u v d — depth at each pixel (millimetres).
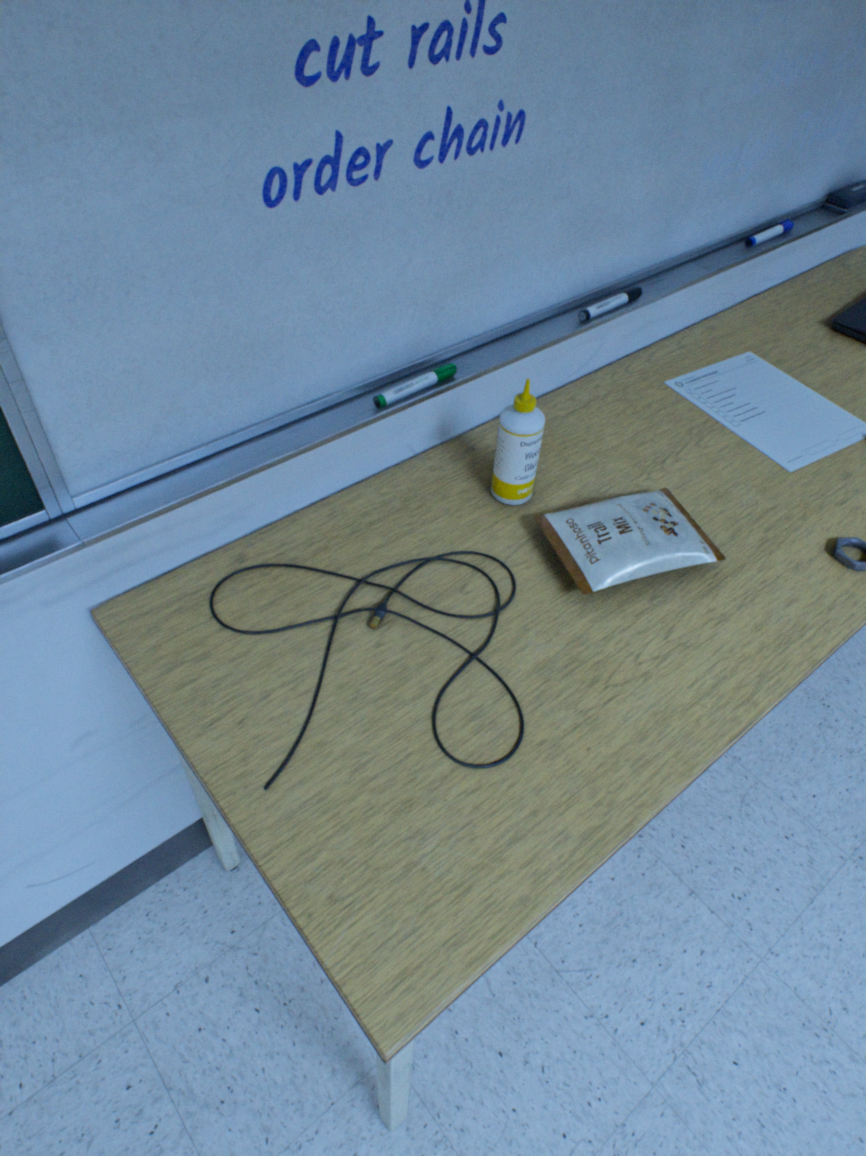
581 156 1022
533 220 1035
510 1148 1178
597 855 743
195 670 873
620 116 1025
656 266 1278
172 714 832
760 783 1625
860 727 1732
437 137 859
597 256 1170
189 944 1360
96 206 674
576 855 742
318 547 1017
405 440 1156
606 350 1368
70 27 588
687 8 988
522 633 930
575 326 1163
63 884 1262
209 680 864
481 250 1005
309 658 891
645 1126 1204
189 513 967
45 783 1091
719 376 1348
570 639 927
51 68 595
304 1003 1303
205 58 660
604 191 1092
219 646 898
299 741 812
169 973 1327
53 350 724
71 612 939
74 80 609
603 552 968
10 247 649
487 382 1201
